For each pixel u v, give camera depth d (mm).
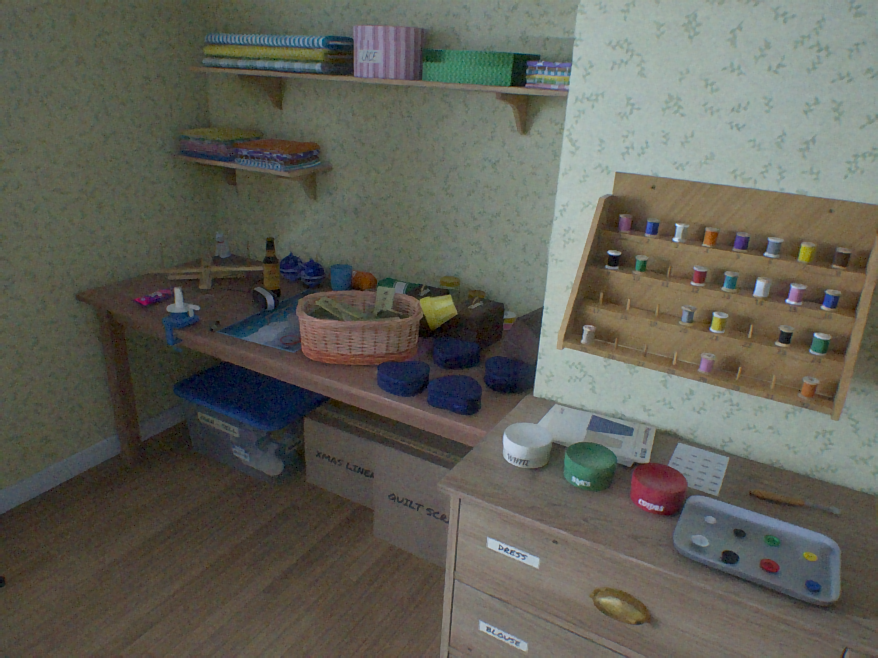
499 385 1861
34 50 2154
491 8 2069
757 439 1296
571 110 1278
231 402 2639
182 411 3074
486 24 2093
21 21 2098
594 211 1318
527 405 1467
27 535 2320
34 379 2423
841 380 1025
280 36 2255
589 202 1317
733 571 987
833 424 1215
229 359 2203
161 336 2358
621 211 1284
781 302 1109
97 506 2487
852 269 1092
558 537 1108
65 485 2595
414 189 2423
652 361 1162
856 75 1033
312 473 2654
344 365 1980
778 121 1108
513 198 2236
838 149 1077
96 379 2651
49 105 2238
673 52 1155
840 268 1091
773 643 968
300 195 2709
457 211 2362
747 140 1140
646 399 1389
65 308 2465
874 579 1001
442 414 1734
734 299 1139
